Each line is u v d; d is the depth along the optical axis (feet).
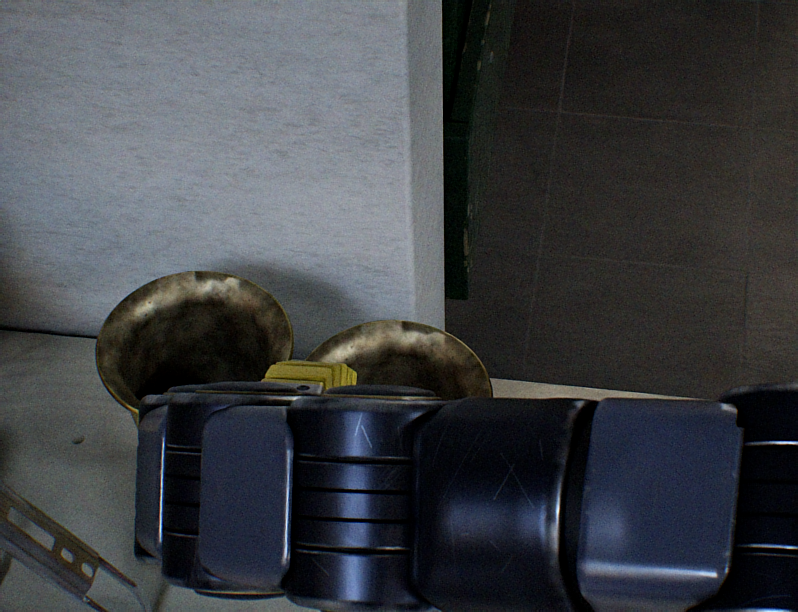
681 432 1.529
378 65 3.090
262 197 3.365
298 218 3.393
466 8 3.992
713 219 7.366
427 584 1.600
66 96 3.244
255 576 1.698
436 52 3.471
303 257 3.470
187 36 3.101
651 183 7.489
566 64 7.914
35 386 3.618
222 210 3.405
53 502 3.454
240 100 3.193
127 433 3.546
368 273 3.478
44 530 3.098
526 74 7.882
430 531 1.583
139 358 3.323
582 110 7.746
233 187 3.356
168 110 3.235
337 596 1.622
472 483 1.569
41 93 3.247
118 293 3.623
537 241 7.315
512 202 7.443
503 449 1.573
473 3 4.002
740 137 7.633
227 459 1.726
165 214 3.435
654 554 1.504
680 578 1.493
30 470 3.499
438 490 1.580
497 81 4.352
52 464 3.506
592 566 1.520
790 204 7.405
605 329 7.042
